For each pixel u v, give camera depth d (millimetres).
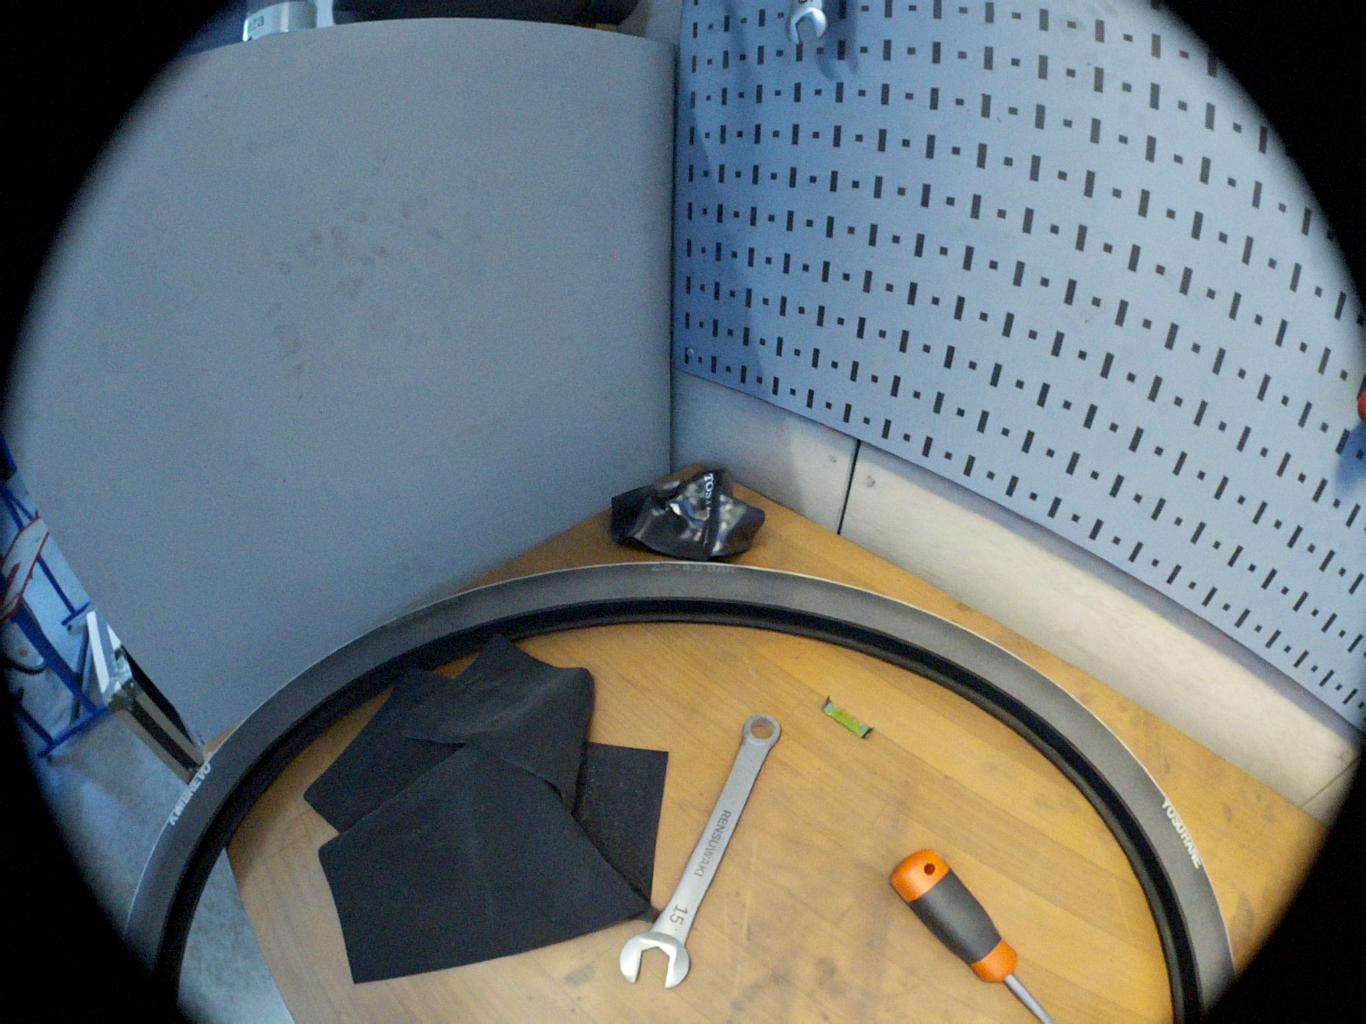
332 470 330
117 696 544
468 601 350
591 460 540
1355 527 131
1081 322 256
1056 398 293
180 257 172
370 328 307
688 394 581
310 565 342
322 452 317
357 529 367
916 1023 161
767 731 321
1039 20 157
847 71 269
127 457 190
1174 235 179
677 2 322
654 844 256
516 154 317
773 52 294
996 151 237
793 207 367
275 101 164
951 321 326
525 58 269
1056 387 290
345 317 288
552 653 368
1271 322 150
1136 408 250
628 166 394
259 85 149
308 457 310
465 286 349
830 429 469
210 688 289
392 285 304
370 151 236
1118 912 182
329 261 258
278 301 243
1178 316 202
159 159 125
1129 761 234
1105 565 322
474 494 447
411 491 394
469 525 456
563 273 409
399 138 245
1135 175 179
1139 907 179
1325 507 151
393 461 370
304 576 340
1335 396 126
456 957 187
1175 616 283
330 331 283
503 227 345
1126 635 323
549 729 290
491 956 192
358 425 333
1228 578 228
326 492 332
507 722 287
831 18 247
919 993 176
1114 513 290
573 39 282
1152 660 308
